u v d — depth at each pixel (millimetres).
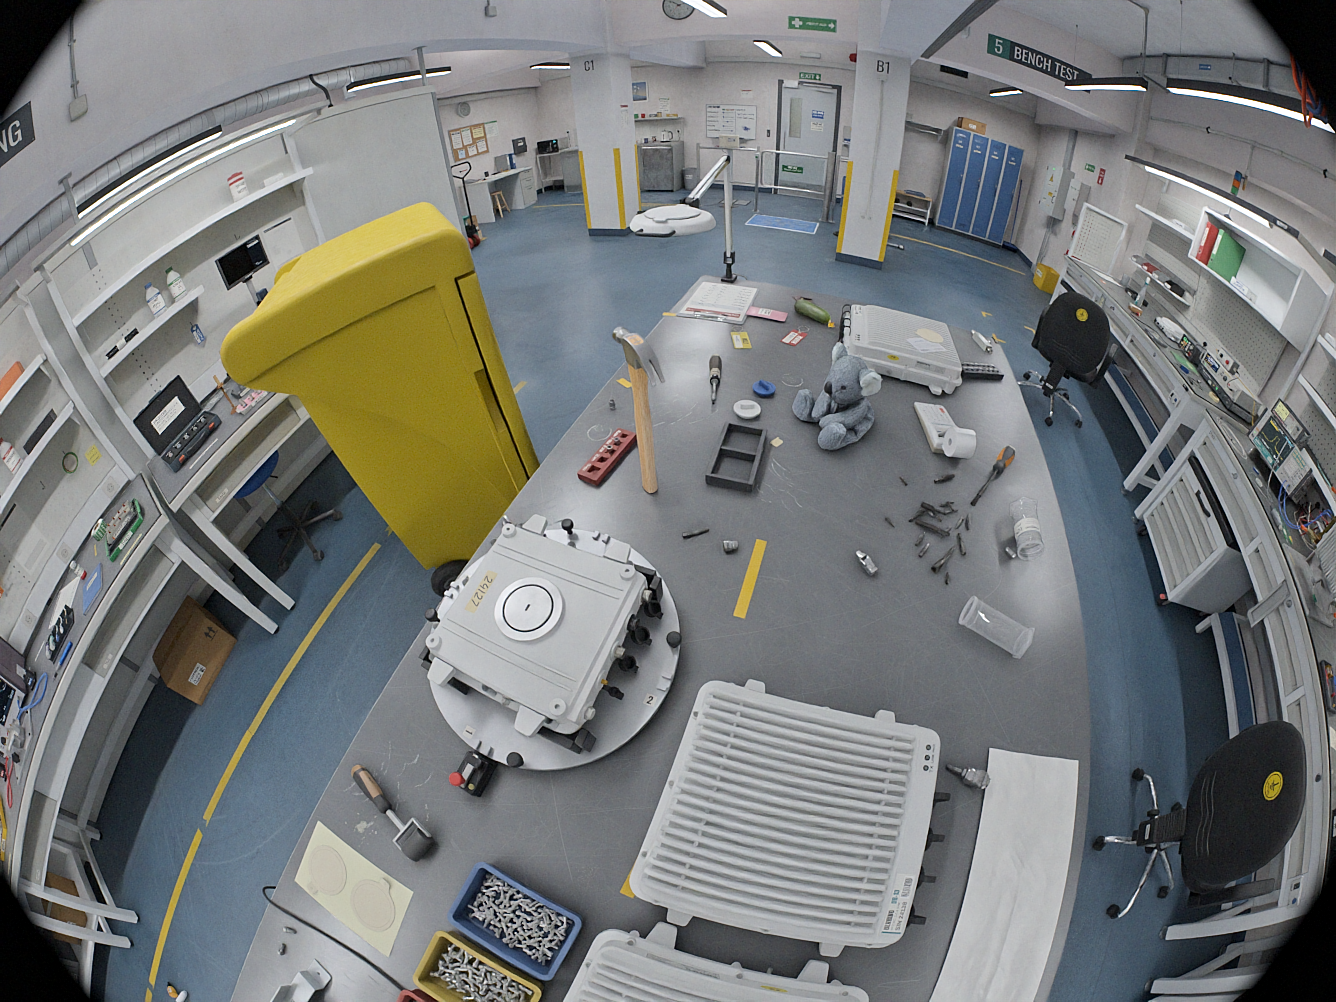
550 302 3509
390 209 2159
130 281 831
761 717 496
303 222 1617
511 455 1383
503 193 6530
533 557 639
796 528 799
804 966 334
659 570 754
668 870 383
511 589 597
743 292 1494
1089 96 1644
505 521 791
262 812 975
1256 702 694
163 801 828
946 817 442
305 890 353
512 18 1993
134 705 1043
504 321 3330
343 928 327
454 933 357
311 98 2761
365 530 1926
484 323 1054
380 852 427
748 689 532
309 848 404
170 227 909
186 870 655
